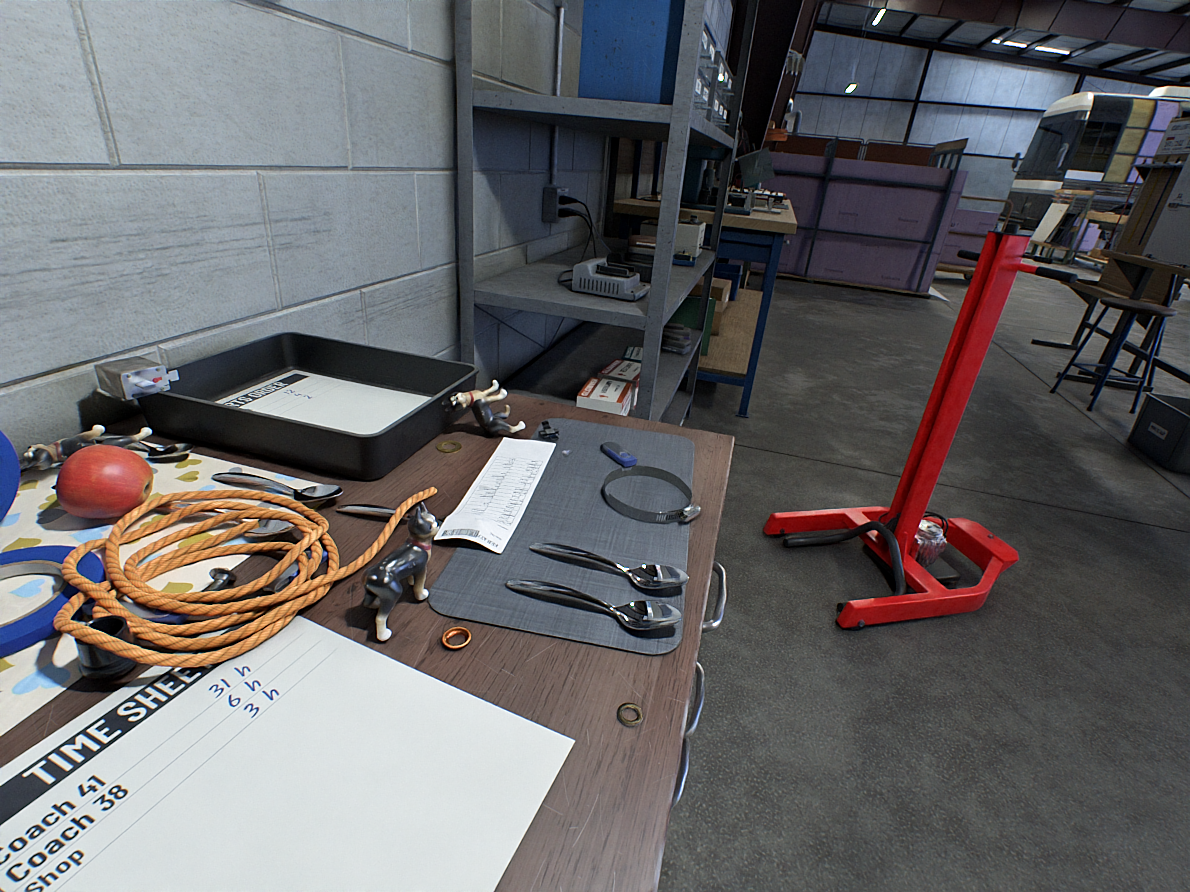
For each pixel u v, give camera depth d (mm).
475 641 446
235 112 780
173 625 421
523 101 1216
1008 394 3554
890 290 6389
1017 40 21326
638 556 557
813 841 1062
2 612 429
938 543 1735
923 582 1646
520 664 430
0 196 560
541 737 376
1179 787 1230
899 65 23590
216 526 541
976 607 1653
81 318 649
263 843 308
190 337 785
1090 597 1796
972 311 1495
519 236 1750
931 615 1613
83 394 666
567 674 426
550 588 488
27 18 555
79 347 652
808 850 1047
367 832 317
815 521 1932
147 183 689
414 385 854
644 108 1163
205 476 614
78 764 334
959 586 1785
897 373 3736
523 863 311
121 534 498
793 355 3888
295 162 893
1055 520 2208
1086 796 1192
